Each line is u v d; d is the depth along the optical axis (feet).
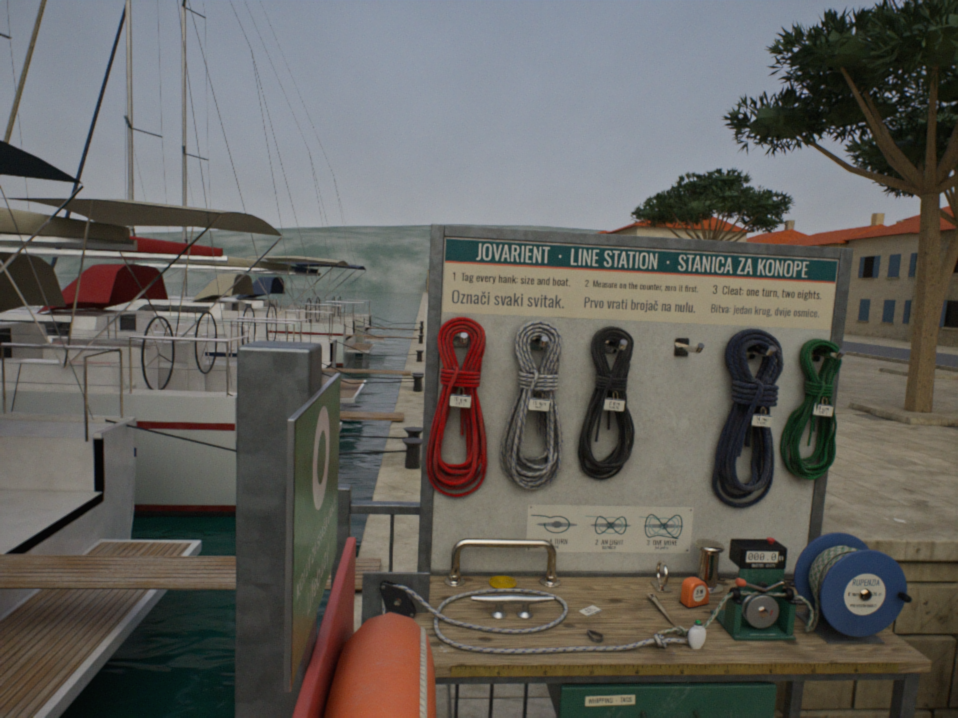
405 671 1.900
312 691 1.707
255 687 1.787
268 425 1.704
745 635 4.833
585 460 5.673
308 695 1.687
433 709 1.905
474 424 5.353
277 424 1.706
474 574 5.684
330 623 2.052
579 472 5.681
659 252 5.510
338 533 6.134
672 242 5.501
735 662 4.514
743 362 5.491
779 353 5.514
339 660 2.070
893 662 4.626
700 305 5.599
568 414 5.609
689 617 5.120
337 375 2.136
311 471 1.659
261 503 1.727
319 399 1.745
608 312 5.532
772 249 5.589
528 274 5.429
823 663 4.574
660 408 5.679
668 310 5.578
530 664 4.370
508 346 5.489
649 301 5.553
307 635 1.696
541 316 5.484
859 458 23.632
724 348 5.667
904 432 29.192
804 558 5.070
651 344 5.602
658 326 5.588
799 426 5.682
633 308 5.548
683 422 5.714
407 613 4.895
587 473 5.652
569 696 4.467
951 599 6.432
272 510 1.732
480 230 5.341
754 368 5.715
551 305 5.479
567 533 5.736
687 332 5.619
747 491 5.686
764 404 5.429
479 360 5.265
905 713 4.761
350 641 2.193
